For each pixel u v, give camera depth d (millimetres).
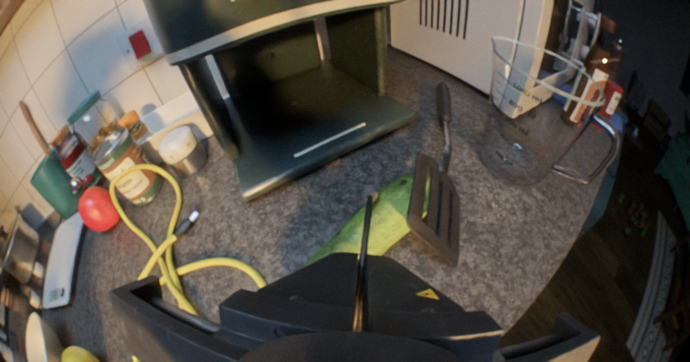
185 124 326
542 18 182
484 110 326
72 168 258
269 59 382
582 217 174
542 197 206
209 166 316
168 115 397
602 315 508
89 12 187
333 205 244
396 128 300
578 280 714
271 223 238
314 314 51
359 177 266
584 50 308
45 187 209
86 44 220
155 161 330
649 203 727
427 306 67
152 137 300
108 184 333
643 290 398
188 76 190
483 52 299
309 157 264
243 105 378
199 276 200
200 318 52
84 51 225
